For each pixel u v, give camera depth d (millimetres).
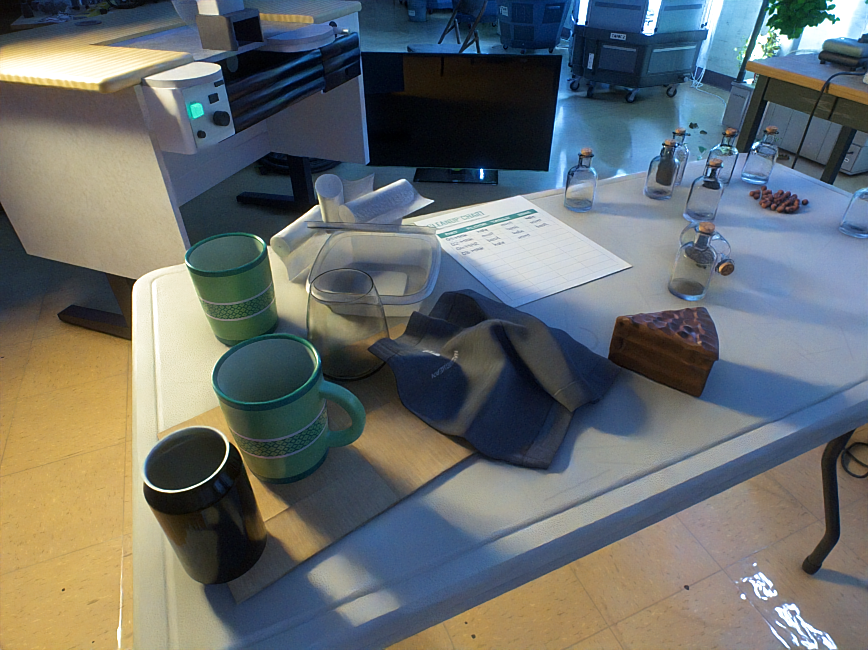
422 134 2799
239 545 402
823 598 1147
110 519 1301
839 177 2923
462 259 812
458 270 791
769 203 949
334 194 647
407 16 7121
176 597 418
